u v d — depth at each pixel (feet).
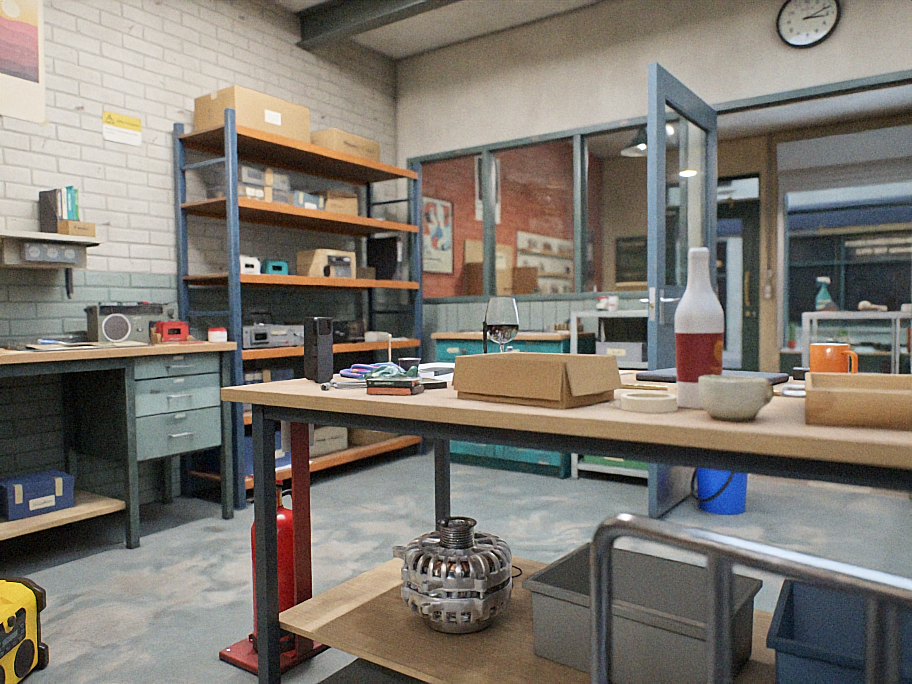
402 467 14.140
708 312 3.846
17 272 9.895
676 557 8.782
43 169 10.176
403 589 5.347
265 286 13.452
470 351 14.009
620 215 27.607
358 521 10.486
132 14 11.280
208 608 7.429
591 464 12.879
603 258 28.094
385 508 11.169
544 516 10.619
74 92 10.521
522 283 21.574
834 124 23.201
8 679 5.724
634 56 13.484
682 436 3.362
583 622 4.698
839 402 3.273
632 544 9.293
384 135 16.621
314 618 5.624
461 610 5.120
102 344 9.192
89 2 10.699
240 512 11.048
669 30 13.077
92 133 10.762
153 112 11.615
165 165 11.808
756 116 22.205
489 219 15.598
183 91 12.077
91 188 10.759
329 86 15.054
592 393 4.226
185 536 9.876
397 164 16.987
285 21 13.999
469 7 14.021
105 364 9.005
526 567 6.688
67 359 8.513
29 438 10.055
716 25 12.590
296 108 12.342
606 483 12.607
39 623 6.200
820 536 9.520
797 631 4.844
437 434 4.441
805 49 11.782
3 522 8.535
